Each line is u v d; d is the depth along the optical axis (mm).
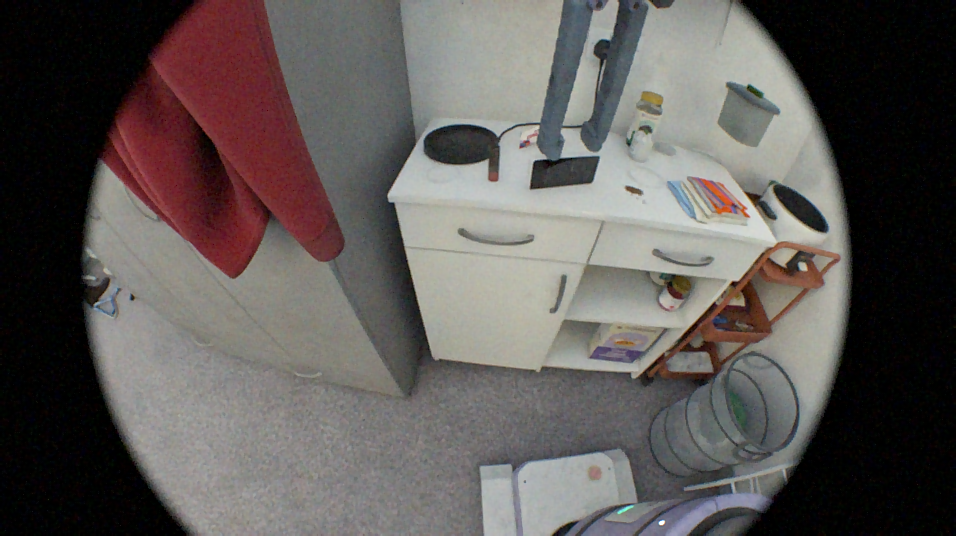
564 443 1036
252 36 195
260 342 942
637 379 1181
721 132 726
